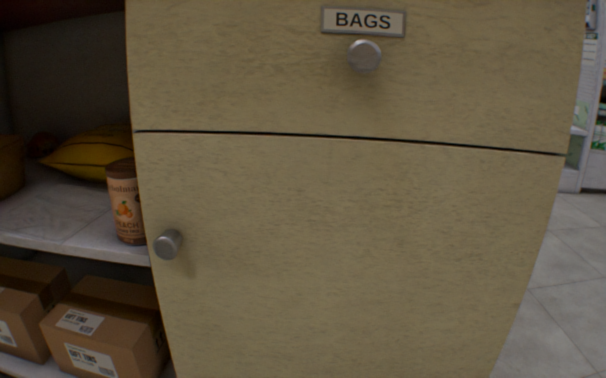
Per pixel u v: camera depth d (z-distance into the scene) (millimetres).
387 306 456
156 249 414
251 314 478
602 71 1849
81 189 688
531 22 316
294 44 350
